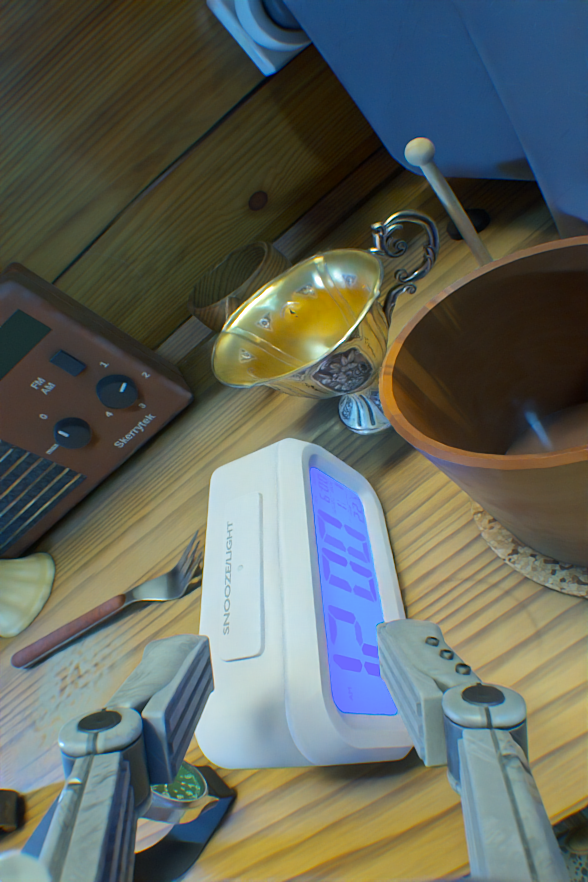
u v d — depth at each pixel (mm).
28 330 314
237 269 402
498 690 71
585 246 121
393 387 134
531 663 158
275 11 288
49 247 372
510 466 98
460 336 153
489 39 131
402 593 202
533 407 189
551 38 117
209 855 180
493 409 180
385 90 251
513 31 123
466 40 184
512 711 66
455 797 147
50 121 323
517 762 55
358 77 257
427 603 193
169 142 359
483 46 136
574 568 163
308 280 245
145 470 390
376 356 217
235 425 350
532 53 126
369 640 166
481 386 170
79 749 64
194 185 384
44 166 338
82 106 325
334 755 122
